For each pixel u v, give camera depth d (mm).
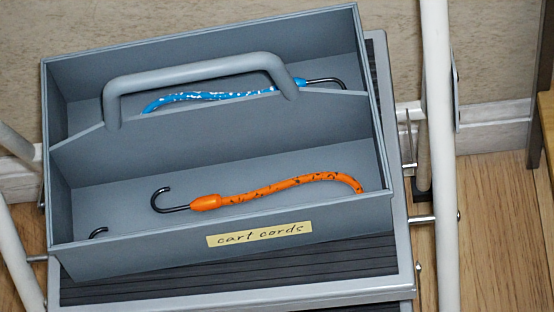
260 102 1047
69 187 1130
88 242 1023
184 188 1122
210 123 1066
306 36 1137
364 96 1060
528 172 1604
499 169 1611
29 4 1293
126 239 1023
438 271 1148
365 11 1347
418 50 1422
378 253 1076
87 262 1059
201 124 1065
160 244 1046
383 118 1140
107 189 1131
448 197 1072
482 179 1607
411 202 1603
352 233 1077
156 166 1119
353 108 1076
